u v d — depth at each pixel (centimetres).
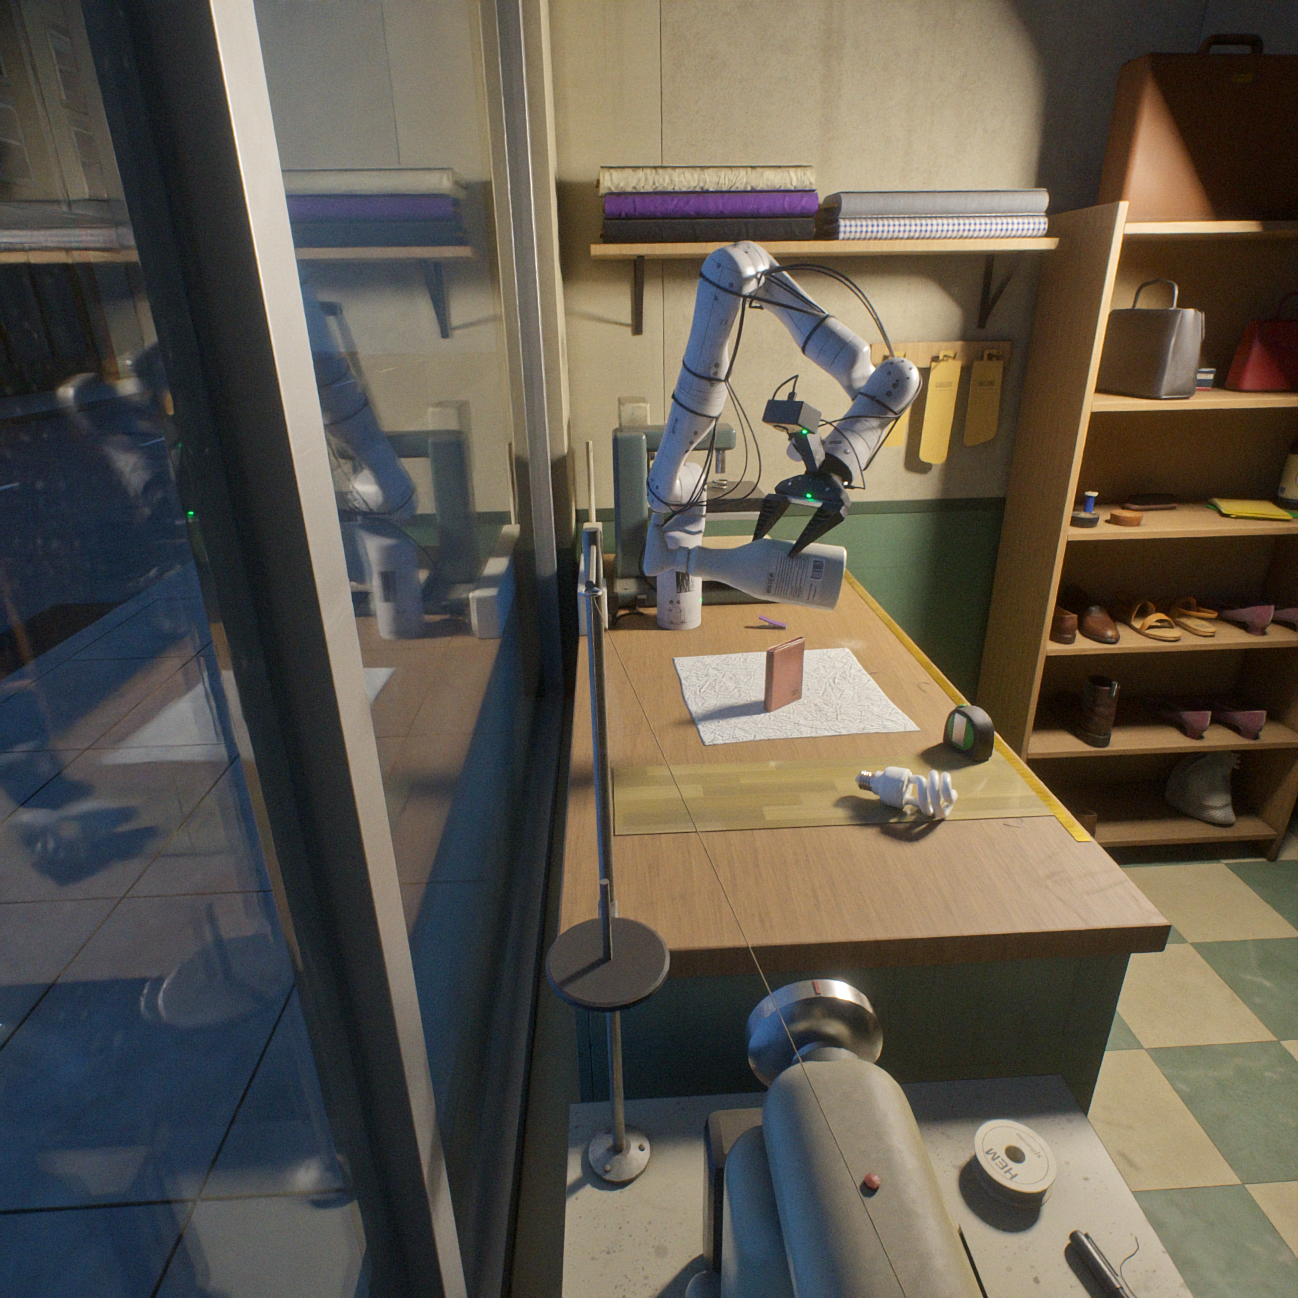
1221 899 226.4
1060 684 248.3
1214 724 234.7
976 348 209.1
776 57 184.3
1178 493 227.3
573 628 199.9
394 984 46.0
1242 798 250.3
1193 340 184.1
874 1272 43.4
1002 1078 87.8
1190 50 188.2
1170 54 168.5
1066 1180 77.6
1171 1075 175.6
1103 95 190.7
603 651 59.6
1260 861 241.3
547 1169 93.7
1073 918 90.0
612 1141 79.7
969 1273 44.5
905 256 201.5
